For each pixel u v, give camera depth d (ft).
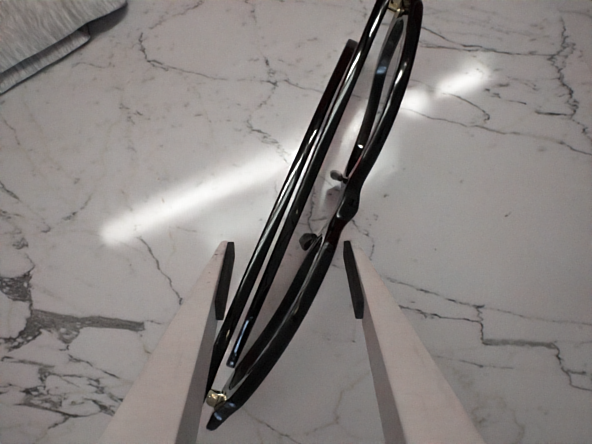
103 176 0.618
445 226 0.599
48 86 0.632
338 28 0.630
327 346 0.588
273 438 0.578
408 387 0.309
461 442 0.270
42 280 0.606
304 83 0.624
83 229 0.611
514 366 0.579
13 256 0.610
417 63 0.622
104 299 0.601
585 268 0.589
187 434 0.303
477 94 0.616
